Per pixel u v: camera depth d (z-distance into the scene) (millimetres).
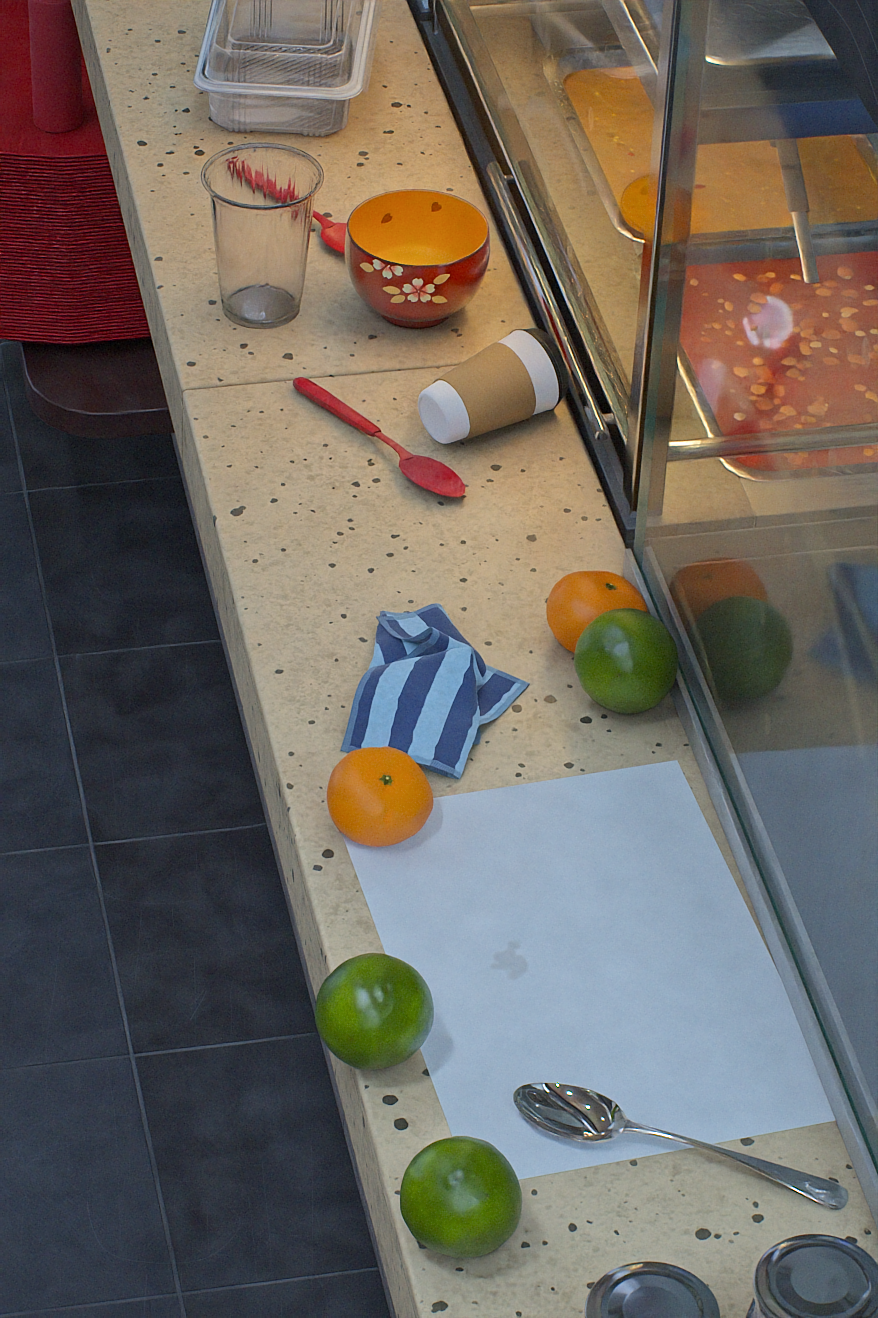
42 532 3883
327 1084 3258
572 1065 2123
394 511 2541
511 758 2338
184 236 2811
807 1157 2072
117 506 3924
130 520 3905
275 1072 3267
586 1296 1983
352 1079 2131
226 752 3612
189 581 3826
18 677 3690
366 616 2447
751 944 2210
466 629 2441
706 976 2186
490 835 2279
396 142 2935
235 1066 3271
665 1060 2129
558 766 2334
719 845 2280
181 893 3448
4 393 4083
